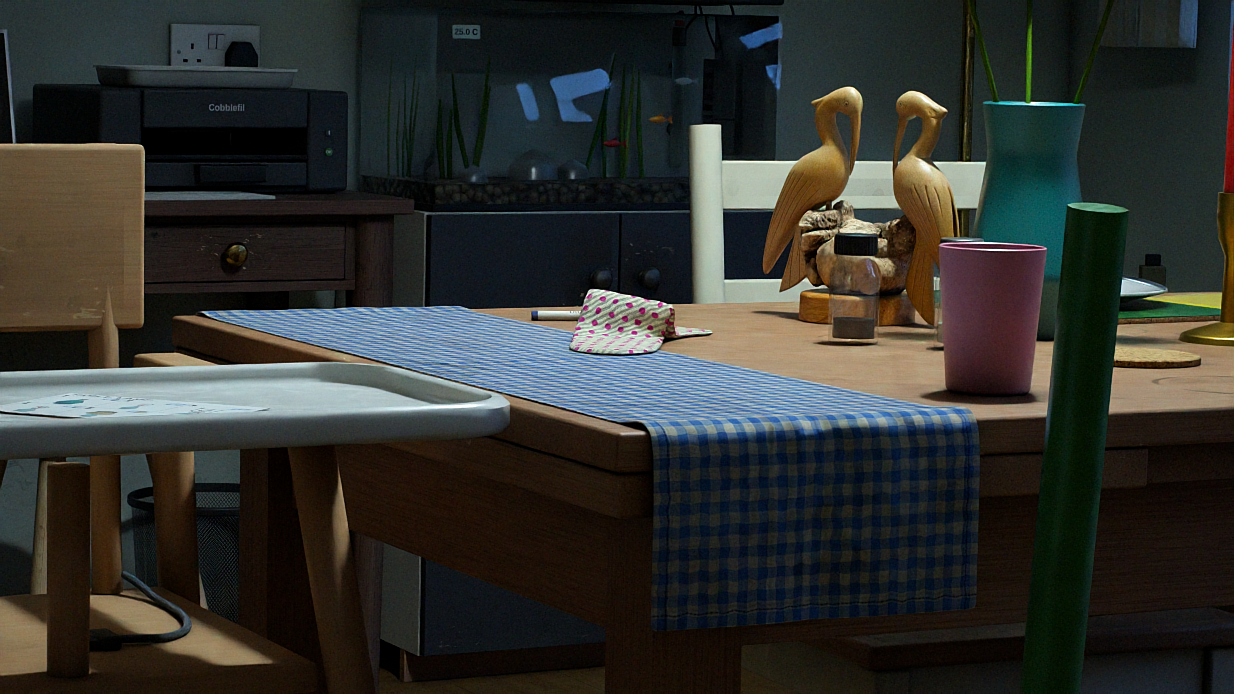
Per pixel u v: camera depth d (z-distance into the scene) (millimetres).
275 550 2541
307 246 4442
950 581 1996
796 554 1943
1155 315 2726
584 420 1943
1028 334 2125
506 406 1943
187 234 4356
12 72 4700
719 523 1912
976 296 2113
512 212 4723
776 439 1930
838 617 1962
